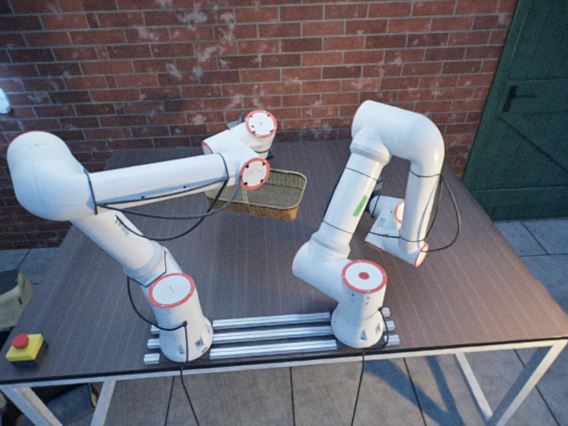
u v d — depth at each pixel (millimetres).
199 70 2084
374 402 1873
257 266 1370
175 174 784
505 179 2685
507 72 2175
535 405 1844
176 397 1914
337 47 2050
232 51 2033
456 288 1271
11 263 2683
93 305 1249
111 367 1076
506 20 2015
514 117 2370
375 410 1843
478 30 2038
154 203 1682
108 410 1871
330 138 2384
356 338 1062
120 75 2076
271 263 1380
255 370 2016
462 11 1975
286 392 1921
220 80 2124
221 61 2061
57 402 1908
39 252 2766
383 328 1139
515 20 1998
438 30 2026
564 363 2010
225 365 1090
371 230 1288
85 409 1877
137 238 974
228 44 2010
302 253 1086
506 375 1965
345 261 1050
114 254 956
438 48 2084
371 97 2234
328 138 2383
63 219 712
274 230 1522
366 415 1826
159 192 773
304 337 1138
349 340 1071
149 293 971
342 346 1082
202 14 1916
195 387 1952
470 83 2216
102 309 1235
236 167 856
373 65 2120
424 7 1954
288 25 1970
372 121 1001
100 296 1278
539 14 2026
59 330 1176
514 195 2753
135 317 1208
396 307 1216
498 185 2714
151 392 1936
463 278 1304
